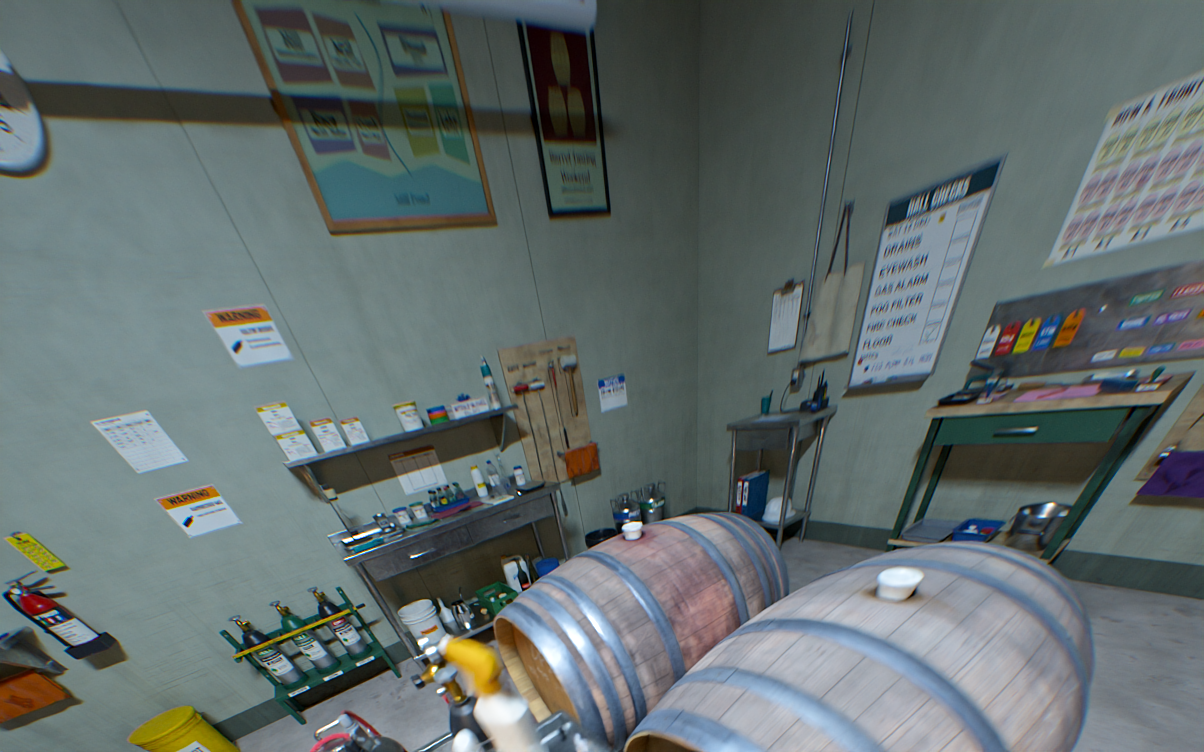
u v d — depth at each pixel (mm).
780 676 592
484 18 1733
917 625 594
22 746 1977
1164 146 1413
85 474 1693
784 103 2079
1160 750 1350
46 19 1236
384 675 2820
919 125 1791
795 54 1964
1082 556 2088
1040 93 1538
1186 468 1663
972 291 1917
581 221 2287
